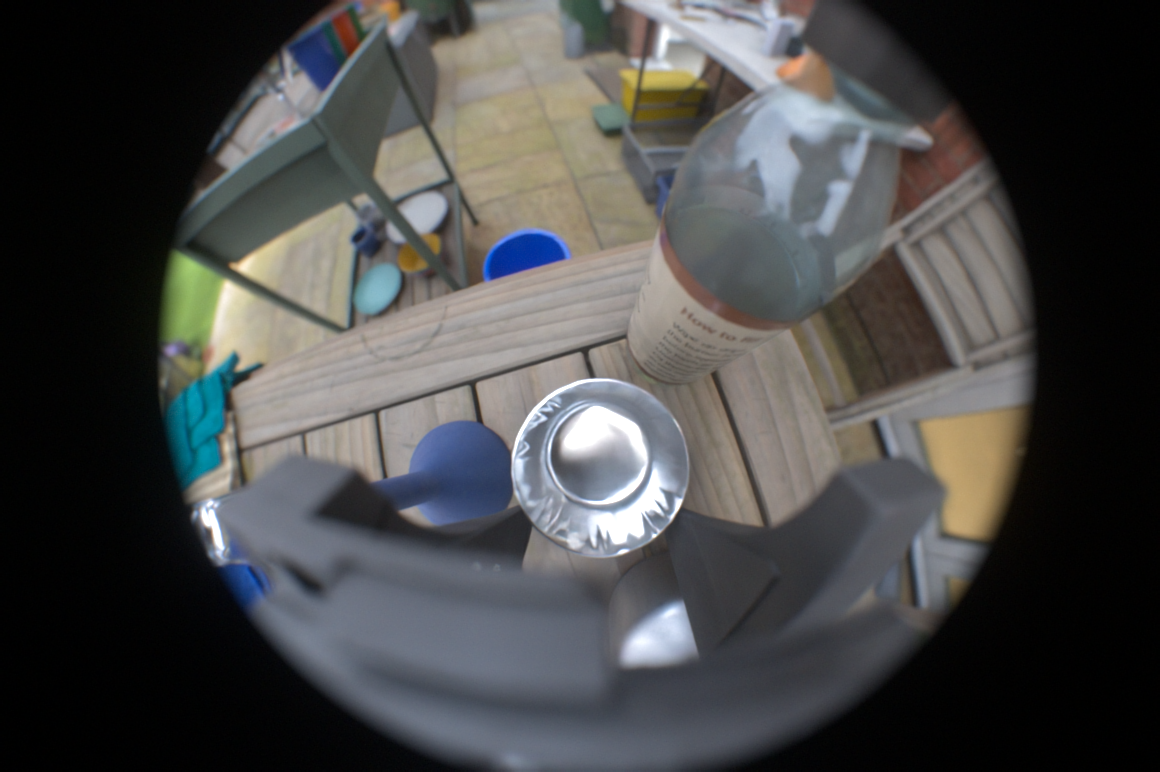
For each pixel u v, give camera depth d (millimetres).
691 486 187
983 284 346
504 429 197
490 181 1248
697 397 206
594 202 1201
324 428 192
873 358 862
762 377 210
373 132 384
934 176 460
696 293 83
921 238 463
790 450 193
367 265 822
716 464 191
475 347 215
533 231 824
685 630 100
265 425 187
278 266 1118
